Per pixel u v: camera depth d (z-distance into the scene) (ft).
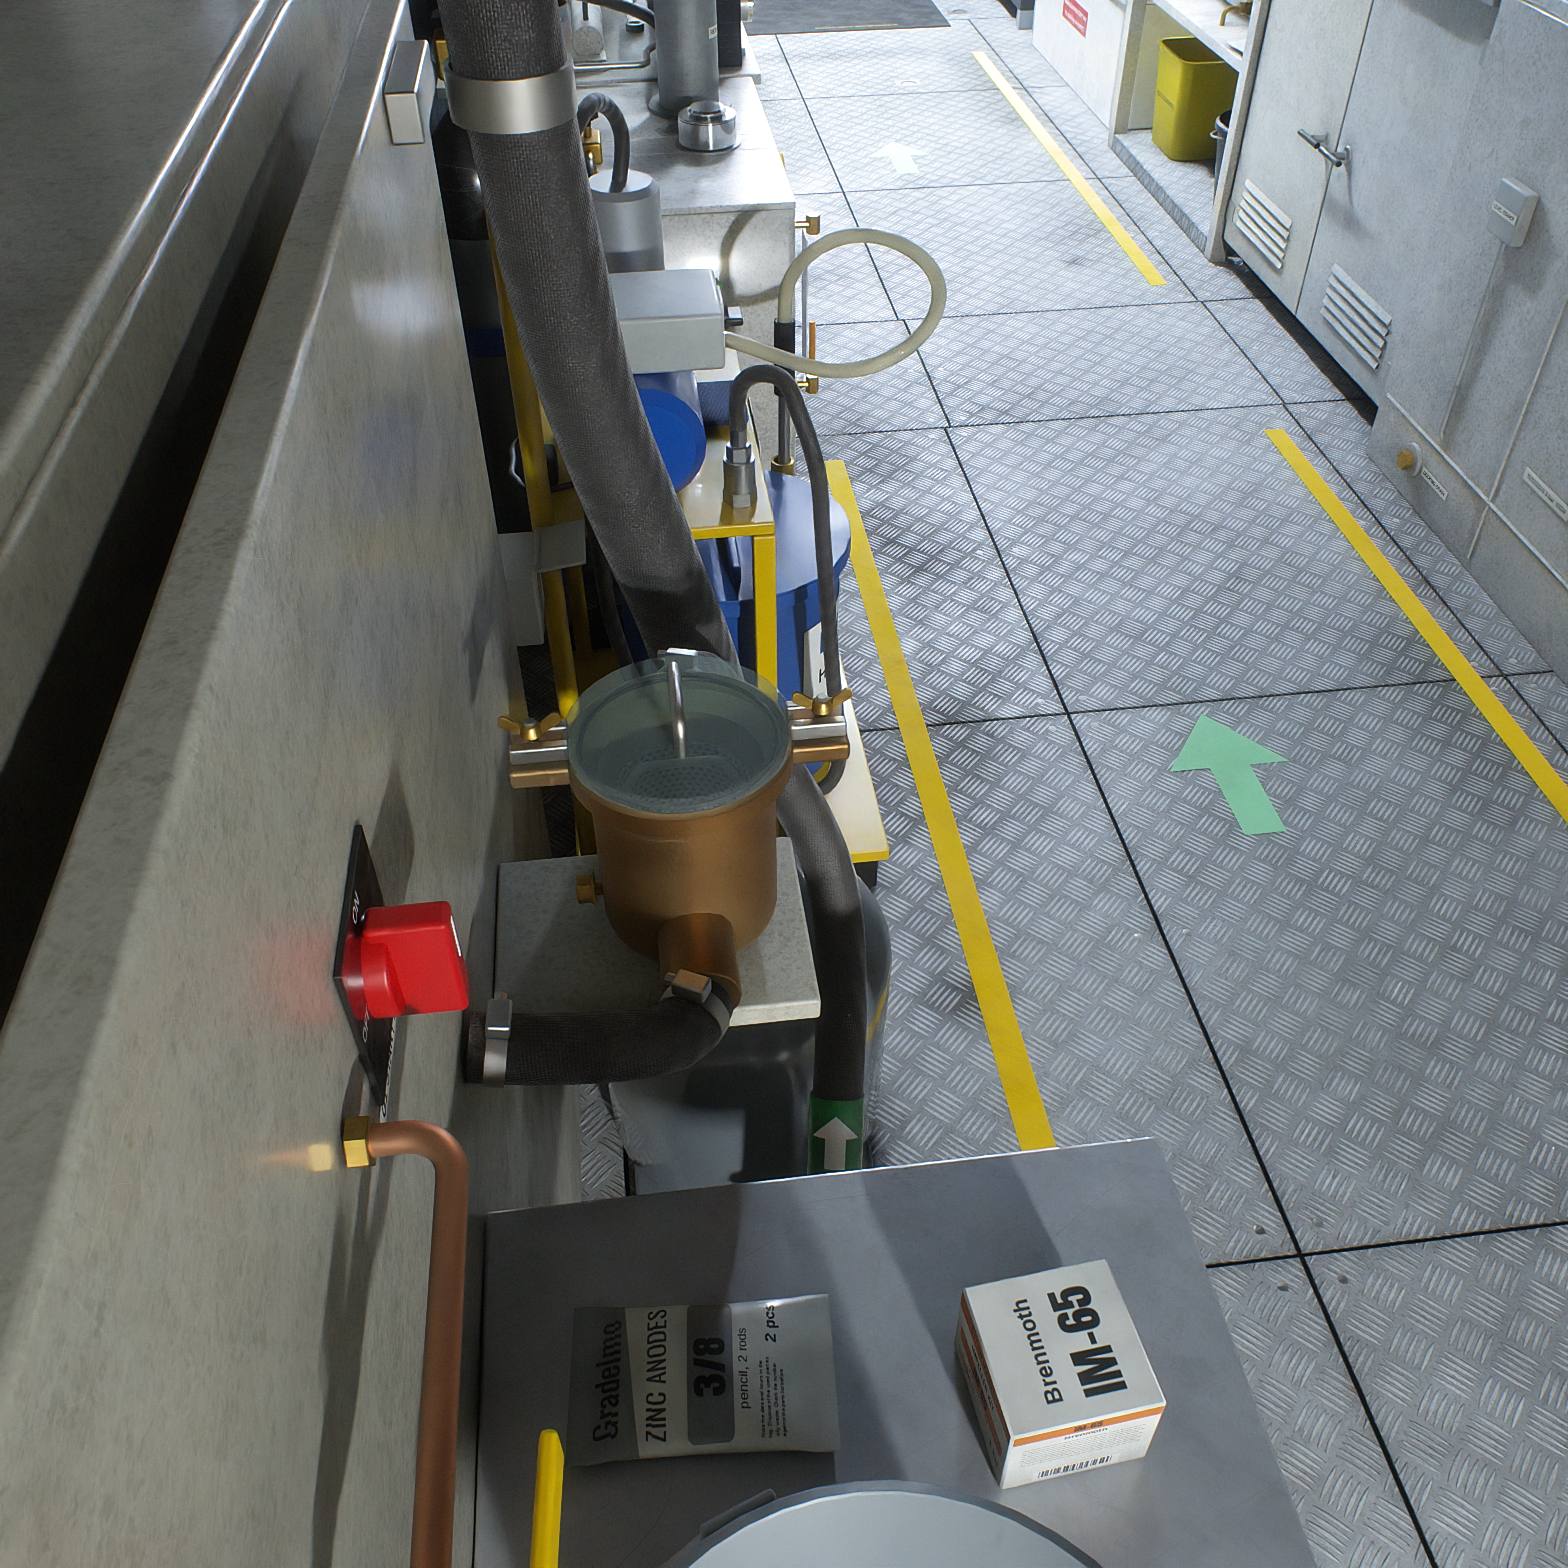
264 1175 1.358
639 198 5.159
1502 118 7.241
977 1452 2.377
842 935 3.772
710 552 5.564
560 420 3.259
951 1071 5.430
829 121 13.723
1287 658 7.336
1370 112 8.694
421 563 2.668
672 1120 4.555
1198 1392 2.449
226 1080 1.271
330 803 1.764
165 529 1.928
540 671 7.310
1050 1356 2.291
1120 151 12.819
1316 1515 4.227
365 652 2.066
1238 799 6.541
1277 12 9.760
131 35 2.597
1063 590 7.809
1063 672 7.265
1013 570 7.959
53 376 1.603
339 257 2.137
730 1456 2.376
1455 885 6.131
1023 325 10.310
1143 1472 2.351
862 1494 1.678
